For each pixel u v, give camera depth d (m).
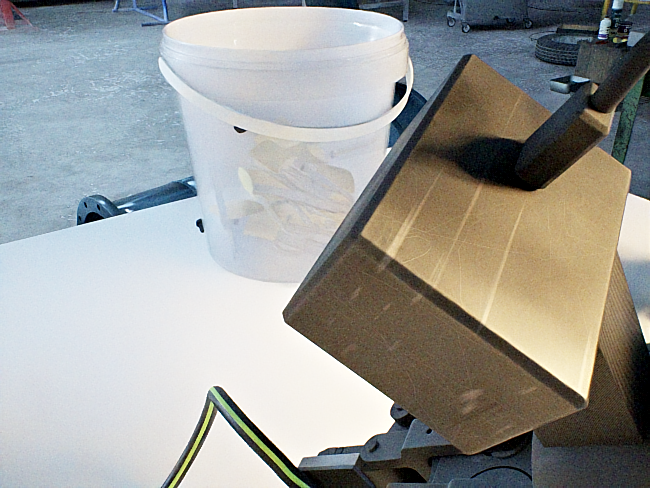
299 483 0.242
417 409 0.115
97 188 2.931
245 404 0.412
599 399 0.122
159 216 0.659
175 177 3.041
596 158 0.133
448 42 5.814
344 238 0.096
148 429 0.393
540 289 0.104
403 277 0.094
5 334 0.482
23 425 0.398
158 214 0.663
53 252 0.593
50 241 0.612
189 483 0.357
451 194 0.107
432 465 0.201
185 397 0.418
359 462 0.229
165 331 0.482
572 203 0.121
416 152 0.109
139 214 0.664
